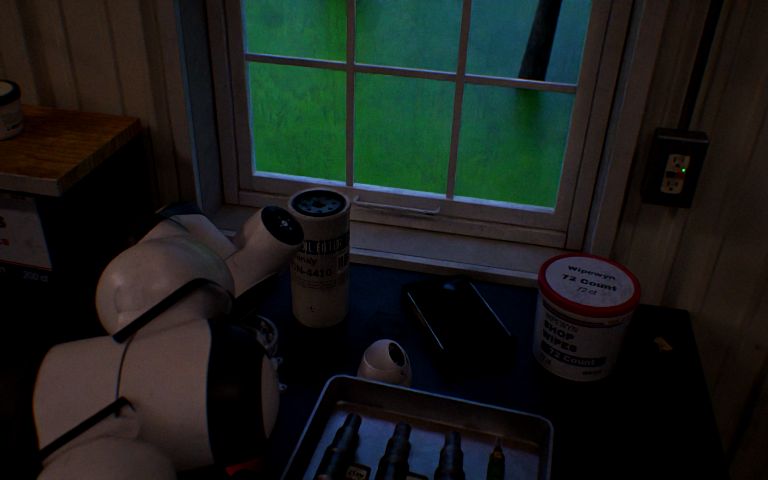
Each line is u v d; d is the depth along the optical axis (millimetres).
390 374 1139
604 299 1134
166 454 529
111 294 593
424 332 1299
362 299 1378
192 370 535
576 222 1479
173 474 490
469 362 1202
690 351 1277
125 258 603
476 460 1047
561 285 1163
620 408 1152
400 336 1288
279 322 1311
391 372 1139
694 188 1211
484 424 1090
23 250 1348
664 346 1238
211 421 524
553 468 1044
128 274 594
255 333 1132
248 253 937
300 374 1196
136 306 588
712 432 1114
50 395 521
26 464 511
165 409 522
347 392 1132
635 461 1060
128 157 1392
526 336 1299
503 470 1009
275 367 1164
